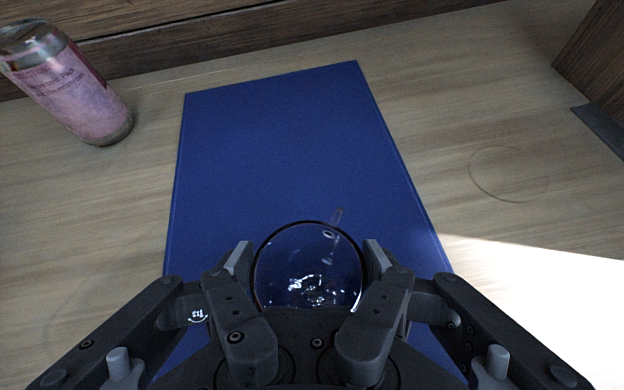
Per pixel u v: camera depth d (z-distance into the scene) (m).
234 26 0.387
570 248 0.211
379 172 0.264
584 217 0.222
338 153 0.282
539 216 0.227
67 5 0.336
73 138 0.346
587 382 0.065
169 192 0.283
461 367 0.095
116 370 0.075
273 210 0.254
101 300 0.230
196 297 0.113
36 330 0.222
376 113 0.306
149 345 0.094
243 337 0.071
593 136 0.262
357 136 0.291
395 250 0.222
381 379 0.067
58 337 0.218
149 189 0.288
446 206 0.240
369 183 0.258
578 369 0.172
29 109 0.392
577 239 0.213
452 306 0.100
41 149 0.342
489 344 0.082
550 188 0.239
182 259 0.238
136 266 0.243
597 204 0.227
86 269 0.247
